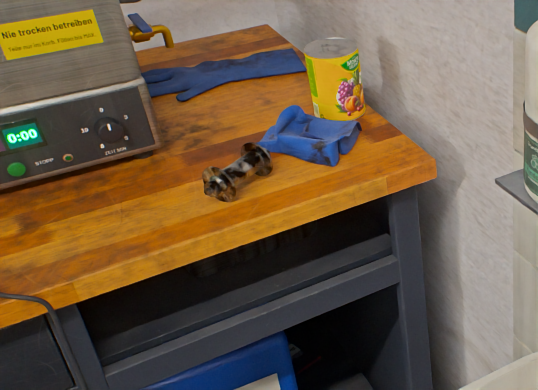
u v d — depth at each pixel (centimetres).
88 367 94.9
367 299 146.0
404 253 113.8
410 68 116.5
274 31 145.9
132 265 88.8
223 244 93.7
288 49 136.7
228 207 96.9
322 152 104.4
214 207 97.0
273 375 128.7
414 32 111.9
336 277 110.9
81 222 95.1
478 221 113.7
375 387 161.6
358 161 105.5
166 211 96.6
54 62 95.3
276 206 96.8
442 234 126.4
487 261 115.3
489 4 93.0
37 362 91.3
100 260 88.7
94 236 92.6
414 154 106.6
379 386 158.7
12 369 90.2
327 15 136.9
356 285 111.8
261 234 95.9
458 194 116.3
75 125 99.7
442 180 119.4
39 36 93.3
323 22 140.0
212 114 118.2
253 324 105.1
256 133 112.9
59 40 94.5
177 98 121.6
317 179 101.9
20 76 94.2
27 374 91.4
